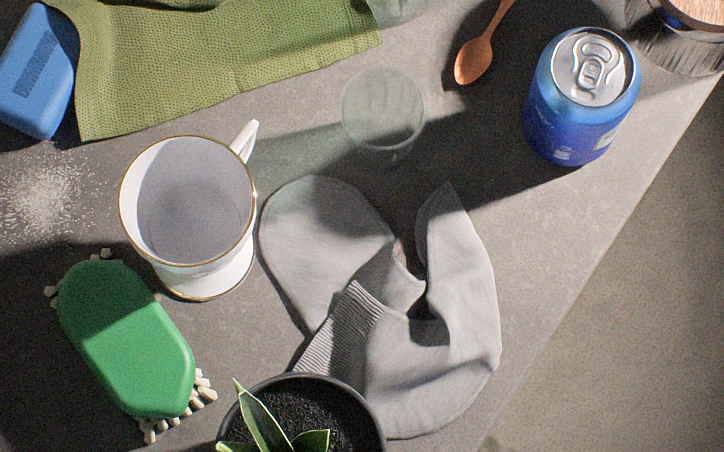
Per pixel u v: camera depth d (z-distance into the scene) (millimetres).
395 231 1193
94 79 1204
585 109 1094
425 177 1203
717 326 1810
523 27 1230
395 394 1155
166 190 1132
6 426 1159
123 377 1122
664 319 1812
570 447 1778
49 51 1191
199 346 1173
